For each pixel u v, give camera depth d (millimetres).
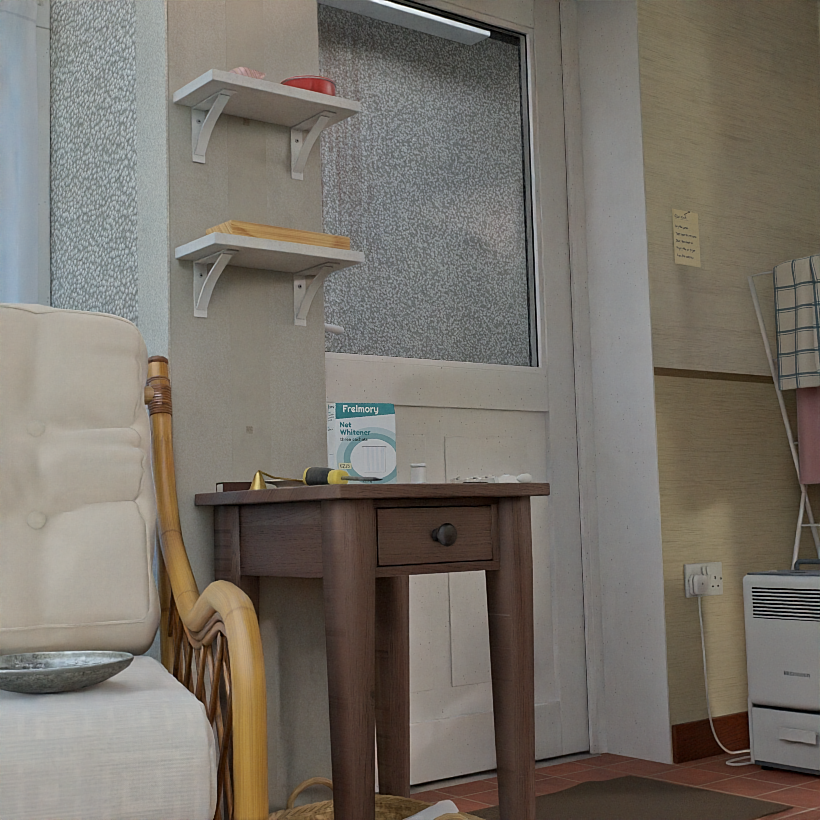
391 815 2036
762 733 2945
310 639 2086
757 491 3362
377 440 1928
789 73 3631
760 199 3488
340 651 1664
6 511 1647
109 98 2195
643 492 3151
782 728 2886
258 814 1167
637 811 2558
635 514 3170
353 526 1677
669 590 3105
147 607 1618
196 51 2050
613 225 3264
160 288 1998
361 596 1675
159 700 1221
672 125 3275
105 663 1240
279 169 2131
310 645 2085
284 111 2066
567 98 3347
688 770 2974
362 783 1655
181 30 2035
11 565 1589
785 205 3560
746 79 3497
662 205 3221
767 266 3480
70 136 2334
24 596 1568
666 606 3093
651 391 3141
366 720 1666
